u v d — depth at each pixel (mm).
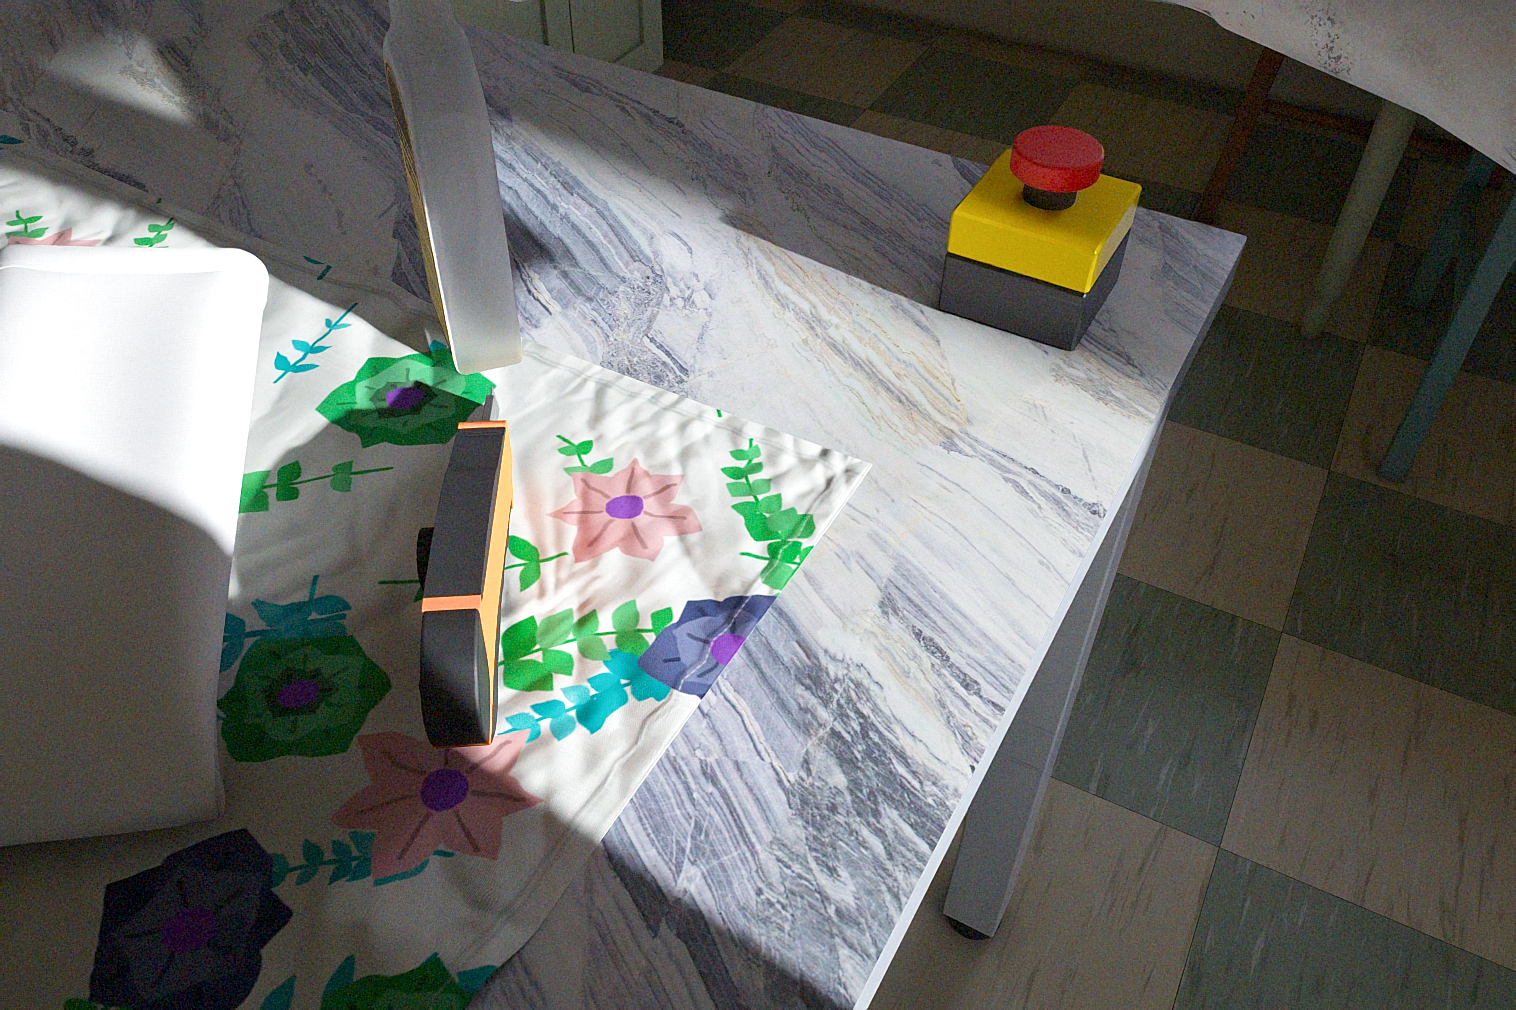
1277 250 1932
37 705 380
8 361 442
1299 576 1434
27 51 775
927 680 433
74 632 395
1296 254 1925
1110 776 1235
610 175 677
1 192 653
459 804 393
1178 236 642
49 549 409
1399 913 1134
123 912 365
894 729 418
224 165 678
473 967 347
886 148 704
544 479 502
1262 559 1453
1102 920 1125
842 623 451
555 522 484
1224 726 1281
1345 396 1674
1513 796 1226
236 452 443
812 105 2254
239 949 358
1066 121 2226
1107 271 572
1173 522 1495
